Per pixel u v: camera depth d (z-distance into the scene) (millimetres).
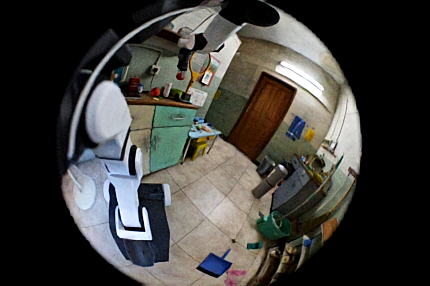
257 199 1173
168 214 635
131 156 286
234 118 2260
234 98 2145
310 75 772
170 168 1078
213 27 126
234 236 625
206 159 1526
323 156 768
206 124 1509
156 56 511
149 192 552
